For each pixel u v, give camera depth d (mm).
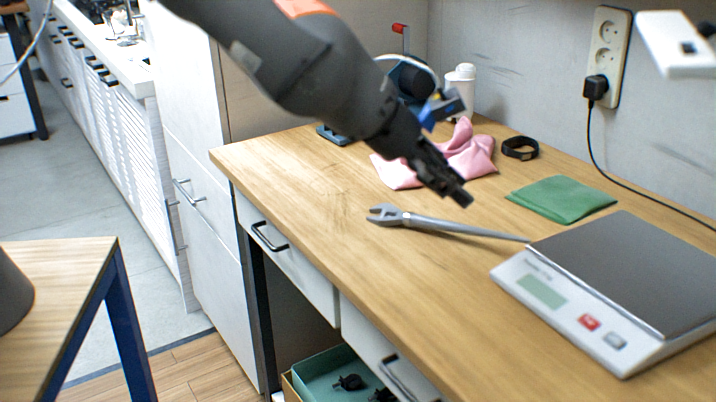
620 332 797
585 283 863
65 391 1971
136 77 1900
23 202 3040
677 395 741
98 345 2147
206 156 1600
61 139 3682
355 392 1610
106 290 1145
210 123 1492
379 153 891
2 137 3563
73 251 1169
